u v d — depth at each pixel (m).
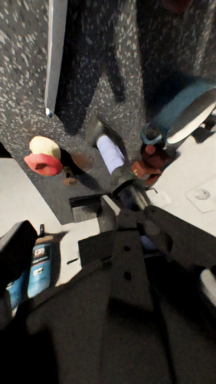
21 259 0.070
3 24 0.128
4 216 0.706
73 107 0.185
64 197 0.415
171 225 0.054
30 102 0.167
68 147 0.240
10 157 0.976
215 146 0.306
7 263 0.060
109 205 0.083
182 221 0.055
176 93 0.178
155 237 0.070
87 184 0.389
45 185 0.322
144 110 0.230
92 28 0.141
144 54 0.170
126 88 0.190
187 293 0.078
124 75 0.177
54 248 0.663
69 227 0.753
